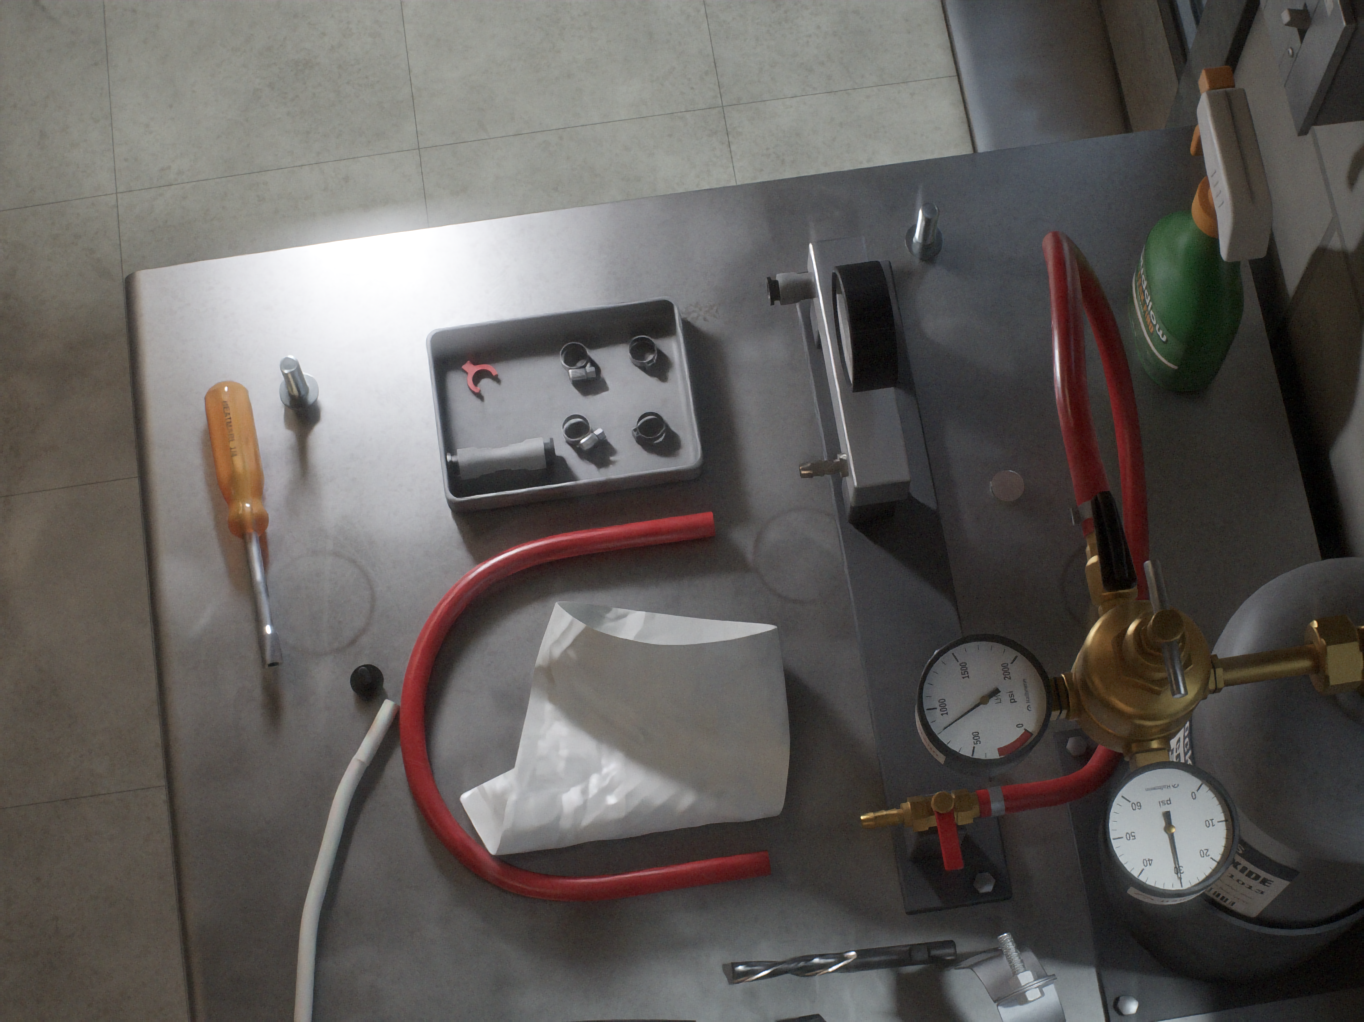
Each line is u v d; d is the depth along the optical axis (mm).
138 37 2673
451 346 1571
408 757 1476
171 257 2588
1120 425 1479
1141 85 2528
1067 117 2627
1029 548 1530
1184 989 1438
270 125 2637
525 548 1517
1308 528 1533
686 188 2609
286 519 1539
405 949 1453
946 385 1564
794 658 1508
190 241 2594
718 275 1590
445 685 1504
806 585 1523
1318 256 1519
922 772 1477
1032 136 2620
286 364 1517
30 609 2466
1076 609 1517
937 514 1529
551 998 1443
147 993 2342
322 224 2599
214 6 2684
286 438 1556
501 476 1544
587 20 2674
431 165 2620
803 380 1566
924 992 1443
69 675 2444
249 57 2663
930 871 1458
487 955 1452
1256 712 1145
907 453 1542
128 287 1595
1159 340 1514
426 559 1530
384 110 2641
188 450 1554
